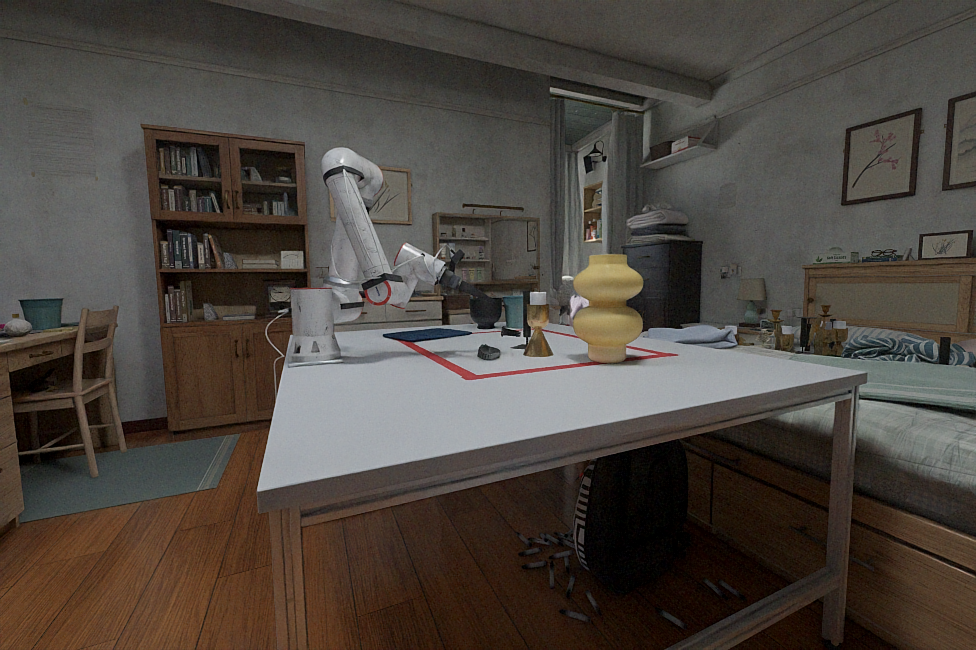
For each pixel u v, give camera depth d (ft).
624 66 11.025
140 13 8.507
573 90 13.392
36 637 3.732
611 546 3.990
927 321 7.833
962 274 7.368
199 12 8.899
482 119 11.661
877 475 3.611
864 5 8.877
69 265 8.345
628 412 2.361
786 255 10.668
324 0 8.043
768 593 4.123
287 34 9.591
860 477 3.719
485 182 11.834
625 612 3.913
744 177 11.580
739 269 11.815
